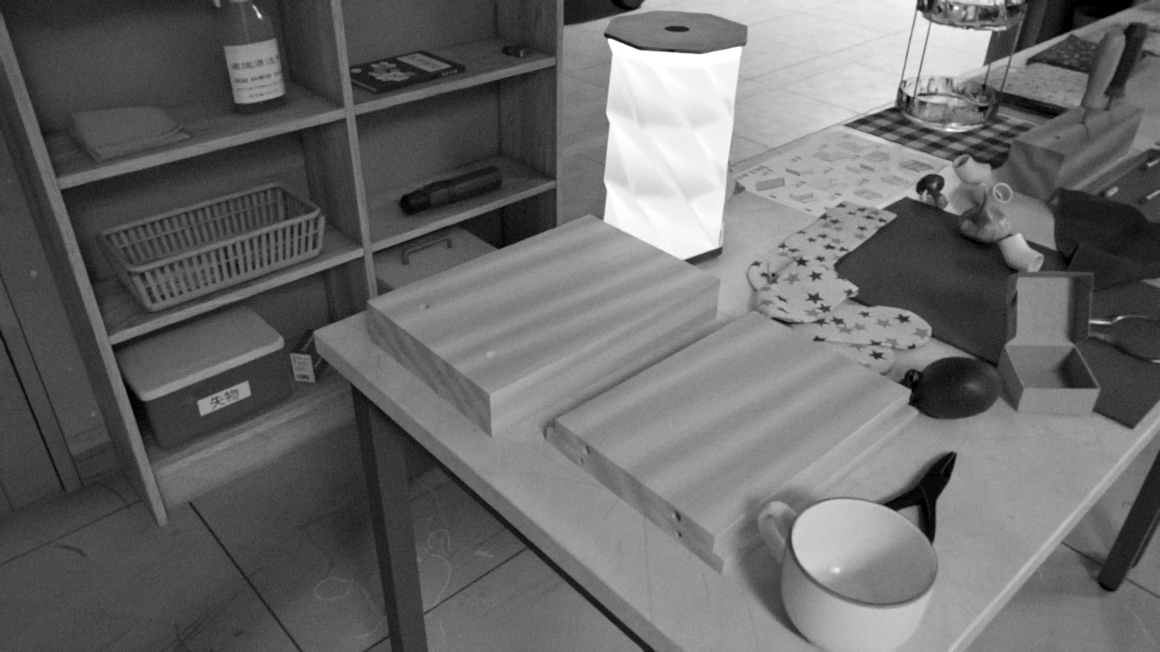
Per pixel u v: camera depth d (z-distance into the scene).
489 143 2.151
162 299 1.585
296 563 1.644
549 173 2.058
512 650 1.492
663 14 1.008
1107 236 1.107
